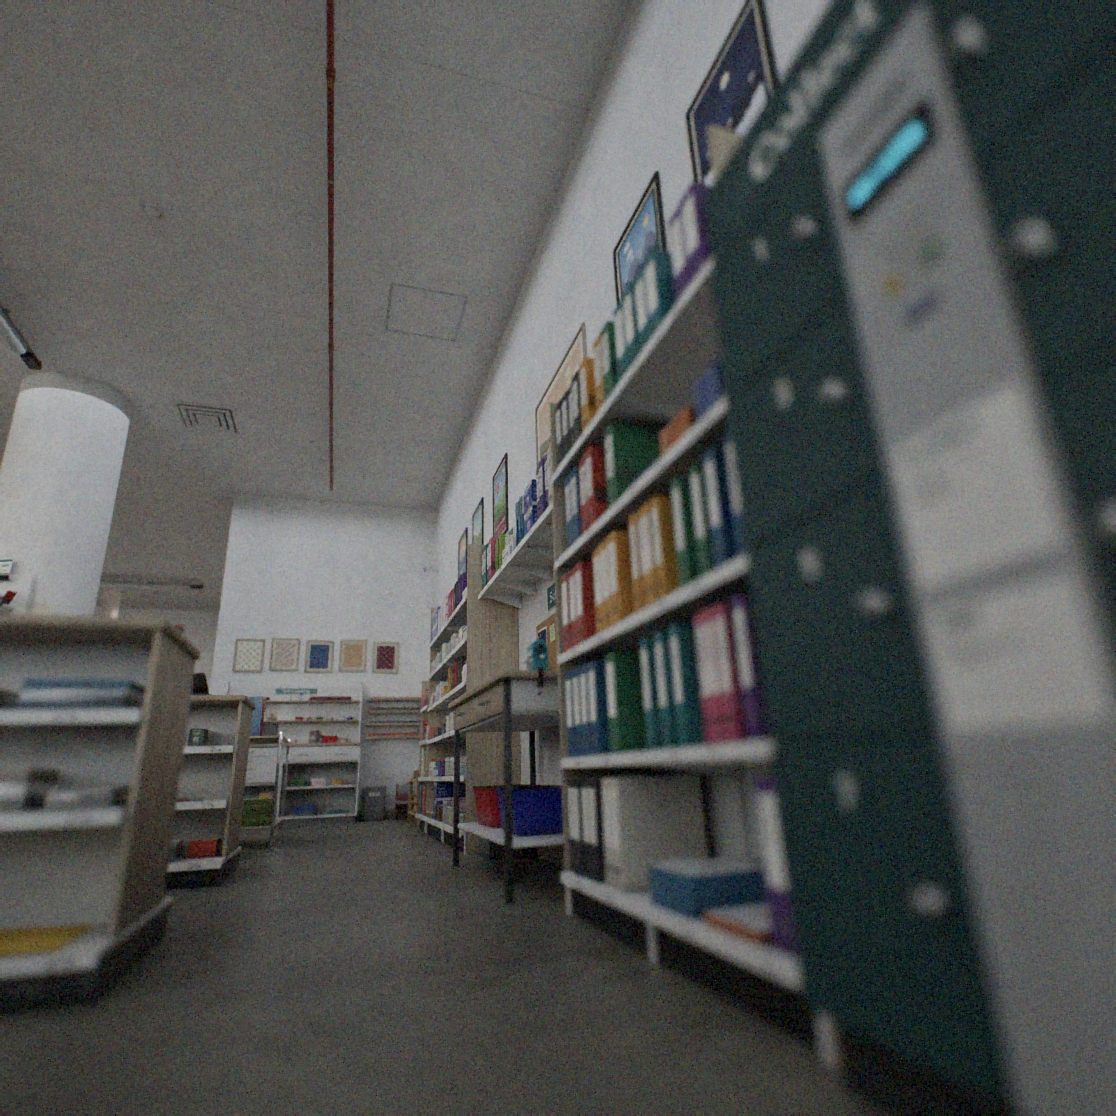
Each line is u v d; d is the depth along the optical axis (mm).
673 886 1652
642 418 2380
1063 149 739
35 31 3419
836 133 1111
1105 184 694
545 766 3947
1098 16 712
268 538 8934
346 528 9303
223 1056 1239
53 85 3684
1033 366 755
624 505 2095
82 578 5982
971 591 817
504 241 4880
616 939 1986
